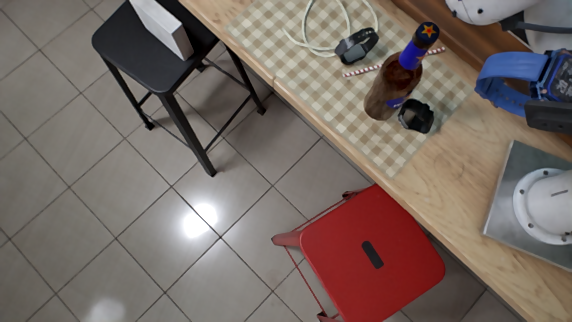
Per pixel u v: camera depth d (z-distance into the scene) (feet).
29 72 5.429
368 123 2.122
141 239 4.905
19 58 5.476
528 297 1.918
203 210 5.005
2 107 5.299
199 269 4.828
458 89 2.179
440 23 2.165
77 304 4.706
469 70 2.211
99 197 5.023
